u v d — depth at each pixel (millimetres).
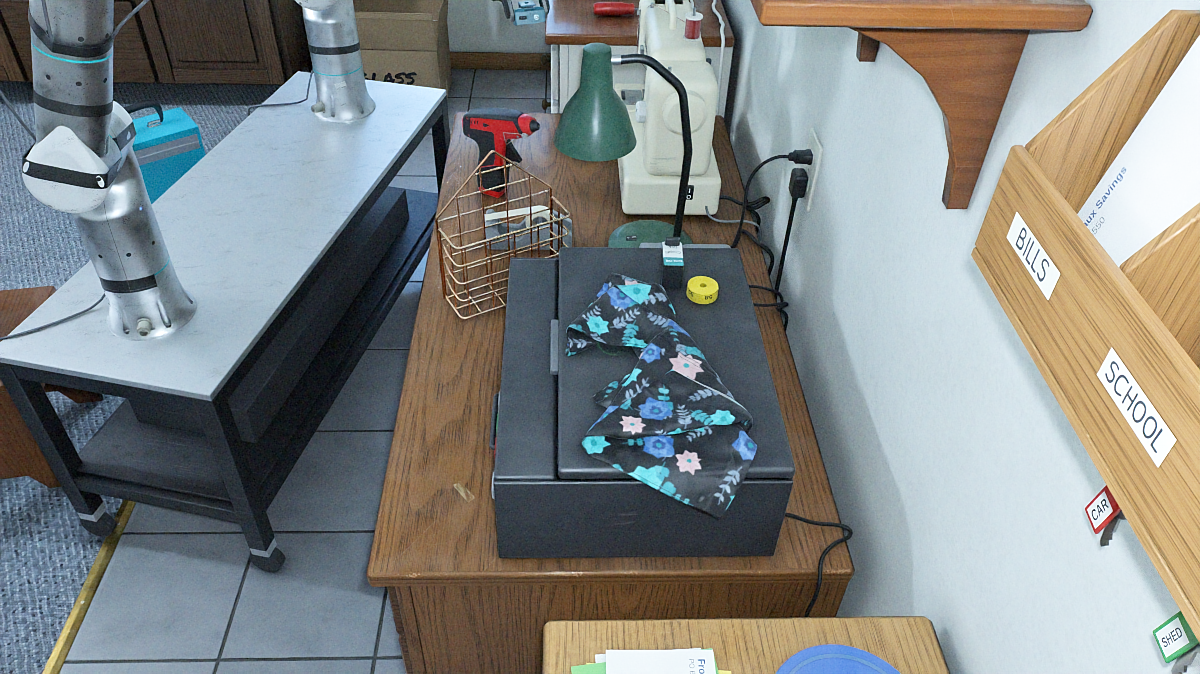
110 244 1536
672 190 1632
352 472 2140
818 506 1170
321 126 2293
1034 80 748
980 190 844
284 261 1853
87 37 1264
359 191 2065
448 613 1146
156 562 1935
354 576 1923
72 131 1342
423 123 2345
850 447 1220
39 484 2086
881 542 1102
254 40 3264
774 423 1049
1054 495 716
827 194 1328
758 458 1007
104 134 1381
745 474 993
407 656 1262
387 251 2449
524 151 1849
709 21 1991
